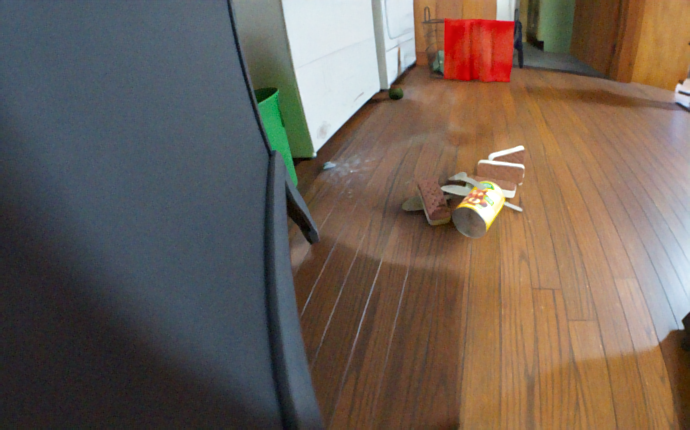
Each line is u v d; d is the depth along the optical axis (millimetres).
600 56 1924
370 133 1002
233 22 275
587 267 518
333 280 510
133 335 55
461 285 500
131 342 53
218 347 109
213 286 128
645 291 463
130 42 69
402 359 398
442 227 616
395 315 456
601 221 618
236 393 106
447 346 413
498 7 1960
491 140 933
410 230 611
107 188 58
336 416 327
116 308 51
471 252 560
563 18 2418
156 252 83
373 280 511
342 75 923
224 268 150
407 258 551
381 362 393
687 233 575
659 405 304
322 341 416
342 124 981
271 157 418
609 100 1374
